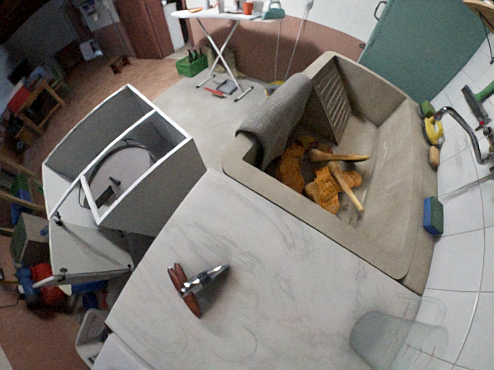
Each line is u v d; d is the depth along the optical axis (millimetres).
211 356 198
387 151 530
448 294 161
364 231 452
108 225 462
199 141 1356
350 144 658
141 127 981
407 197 320
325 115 556
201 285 205
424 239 268
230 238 267
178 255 254
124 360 182
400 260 254
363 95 628
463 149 236
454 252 195
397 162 430
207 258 255
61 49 1845
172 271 210
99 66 2178
